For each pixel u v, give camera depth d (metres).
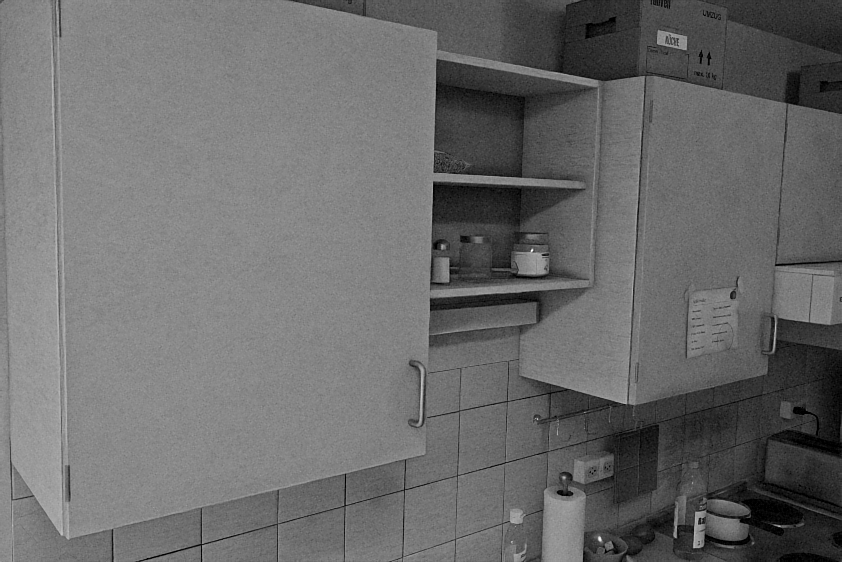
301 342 1.070
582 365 1.680
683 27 1.663
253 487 1.044
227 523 1.395
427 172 1.181
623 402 1.597
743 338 1.822
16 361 1.097
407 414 1.201
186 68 0.934
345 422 1.129
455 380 1.712
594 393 1.657
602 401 2.051
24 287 1.031
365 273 1.126
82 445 0.899
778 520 2.271
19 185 1.030
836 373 2.949
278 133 1.018
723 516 2.111
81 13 0.855
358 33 1.081
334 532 1.545
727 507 2.235
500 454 1.825
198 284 0.969
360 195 1.108
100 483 0.916
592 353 1.657
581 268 1.649
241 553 1.419
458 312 1.608
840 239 2.094
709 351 1.729
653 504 2.247
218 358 0.995
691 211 1.637
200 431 0.989
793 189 1.905
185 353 0.967
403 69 1.135
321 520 1.523
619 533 2.139
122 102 0.891
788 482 2.457
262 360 1.035
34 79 0.931
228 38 0.963
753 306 1.837
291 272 1.050
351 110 1.085
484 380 1.769
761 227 1.826
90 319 0.891
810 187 1.959
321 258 1.077
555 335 1.740
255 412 1.036
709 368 1.741
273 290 1.035
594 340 1.651
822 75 2.381
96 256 0.889
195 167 0.952
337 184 1.082
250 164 0.997
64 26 0.846
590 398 2.018
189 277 0.960
